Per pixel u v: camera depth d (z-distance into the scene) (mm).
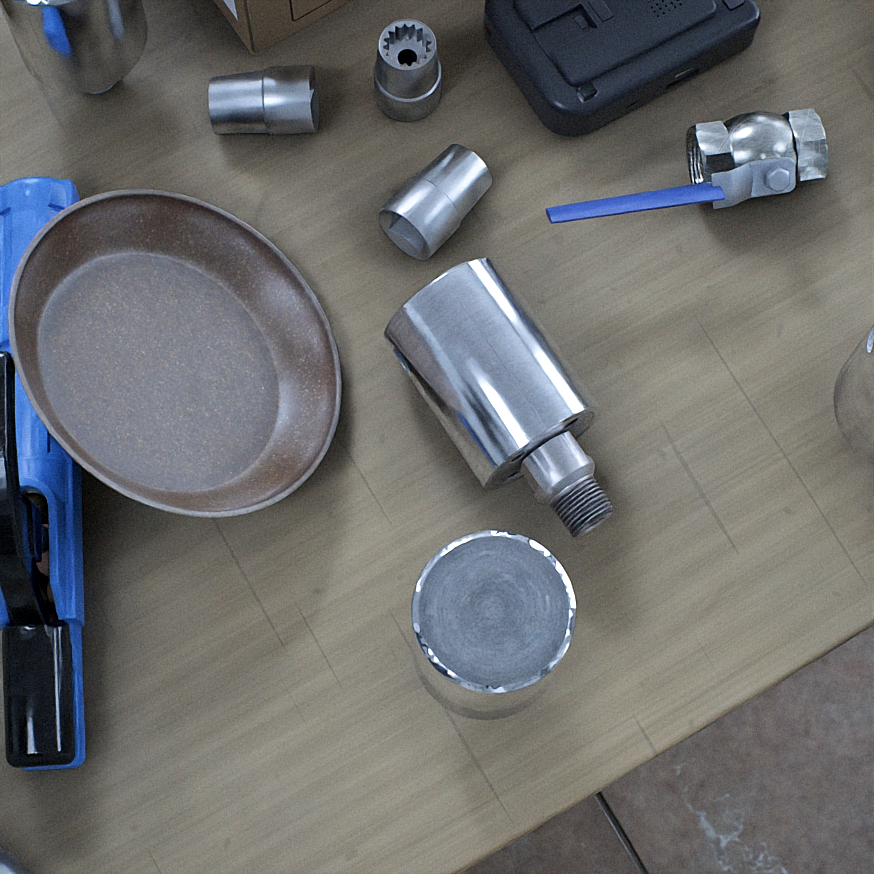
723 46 772
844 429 701
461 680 599
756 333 757
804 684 1556
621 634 720
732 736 1543
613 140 782
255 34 773
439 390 702
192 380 723
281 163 777
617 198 728
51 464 701
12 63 790
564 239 768
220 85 759
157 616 720
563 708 711
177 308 734
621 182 776
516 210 772
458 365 694
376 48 793
